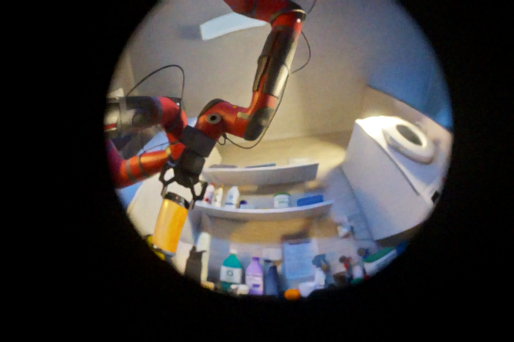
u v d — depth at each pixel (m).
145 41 0.519
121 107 0.070
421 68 0.808
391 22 0.568
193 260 0.145
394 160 0.339
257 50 0.911
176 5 0.423
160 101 0.203
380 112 0.924
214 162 1.009
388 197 0.334
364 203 0.524
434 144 0.282
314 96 1.191
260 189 0.844
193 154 0.221
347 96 1.192
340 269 0.244
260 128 0.271
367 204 0.491
